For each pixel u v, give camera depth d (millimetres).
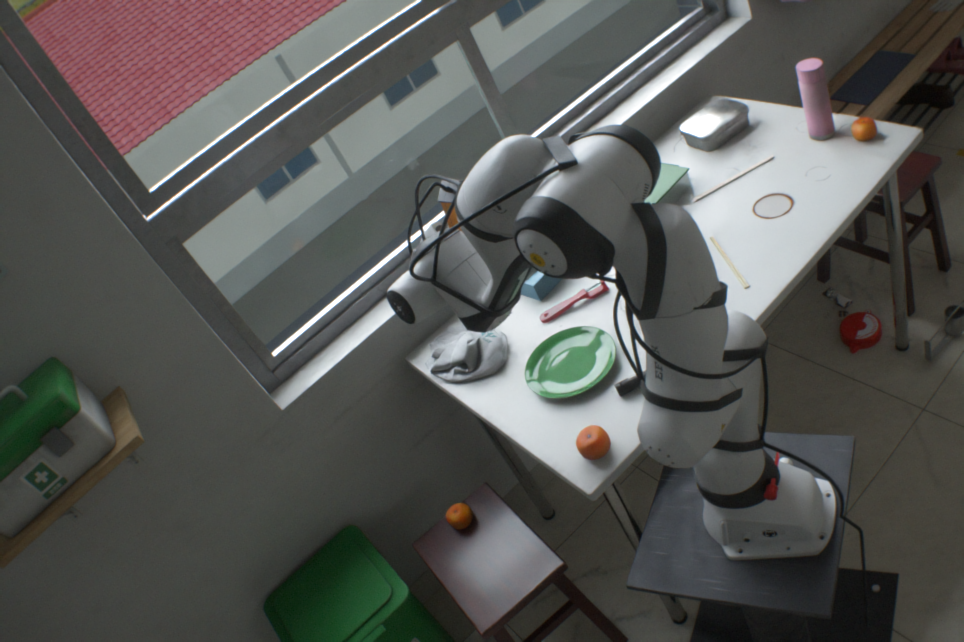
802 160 1703
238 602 1749
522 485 2071
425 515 2023
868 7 2512
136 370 1425
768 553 1123
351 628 1592
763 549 1131
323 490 1794
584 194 803
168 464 1529
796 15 2273
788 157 1734
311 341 1746
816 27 2357
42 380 1221
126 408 1326
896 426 1901
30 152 1180
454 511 1707
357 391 1761
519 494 2219
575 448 1363
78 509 1434
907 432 1874
